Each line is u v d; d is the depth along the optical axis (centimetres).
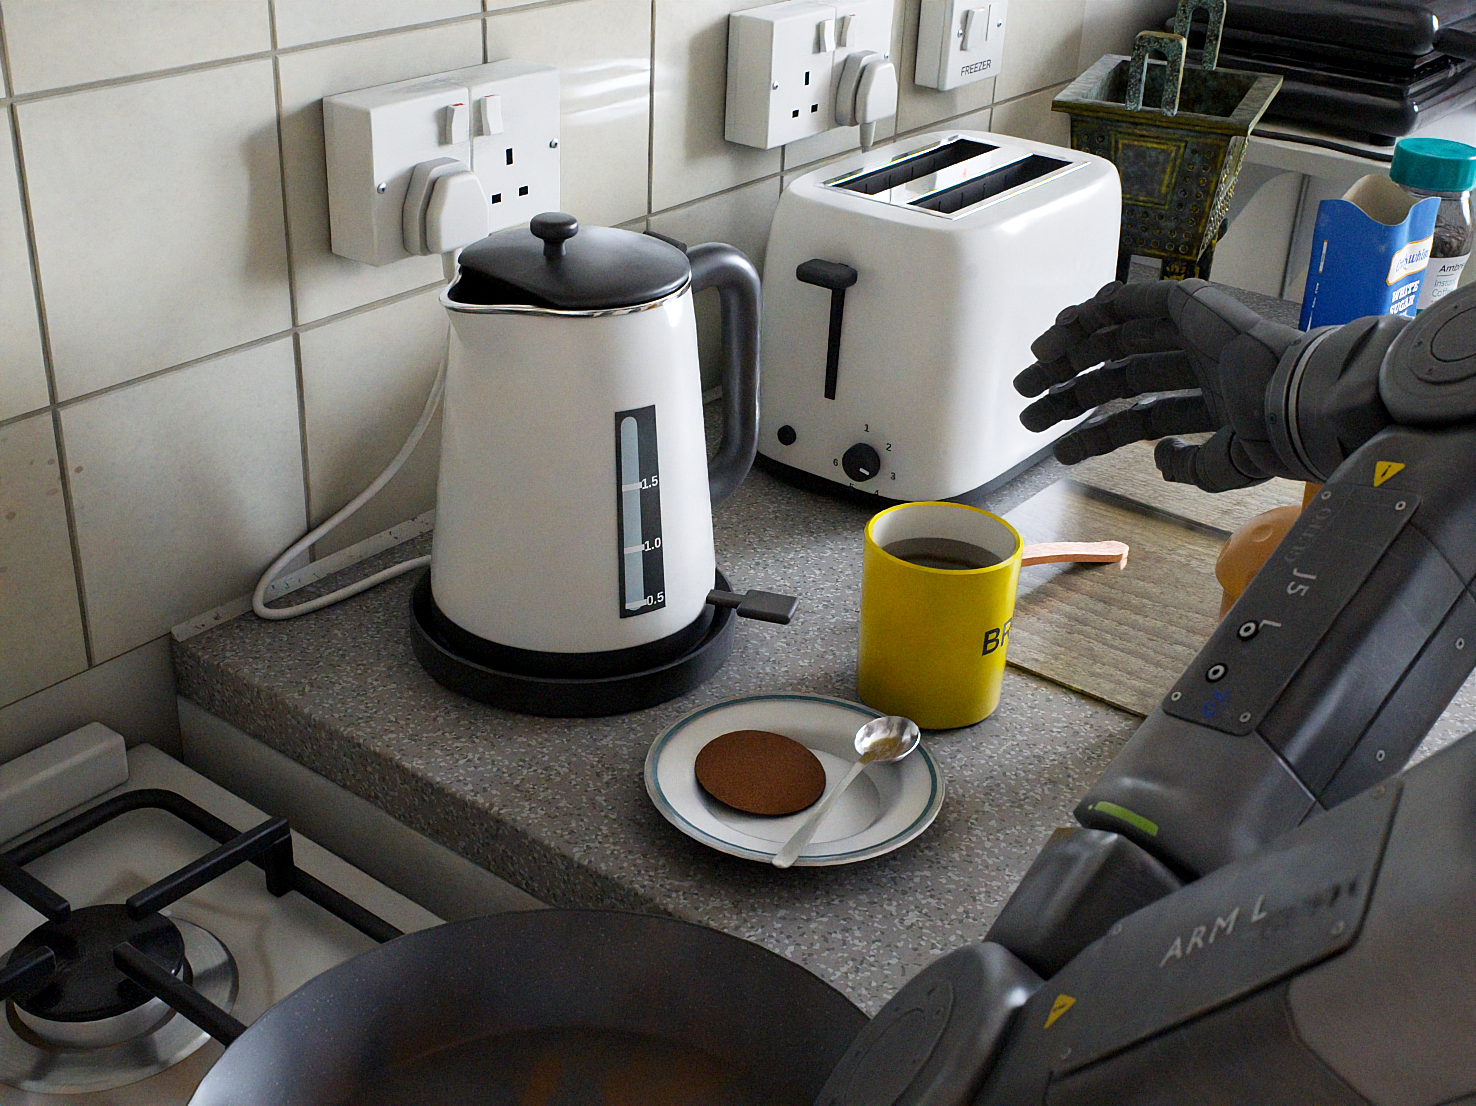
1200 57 160.6
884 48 129.1
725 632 97.2
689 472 92.7
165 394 92.9
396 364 105.5
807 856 80.3
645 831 84.6
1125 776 56.5
